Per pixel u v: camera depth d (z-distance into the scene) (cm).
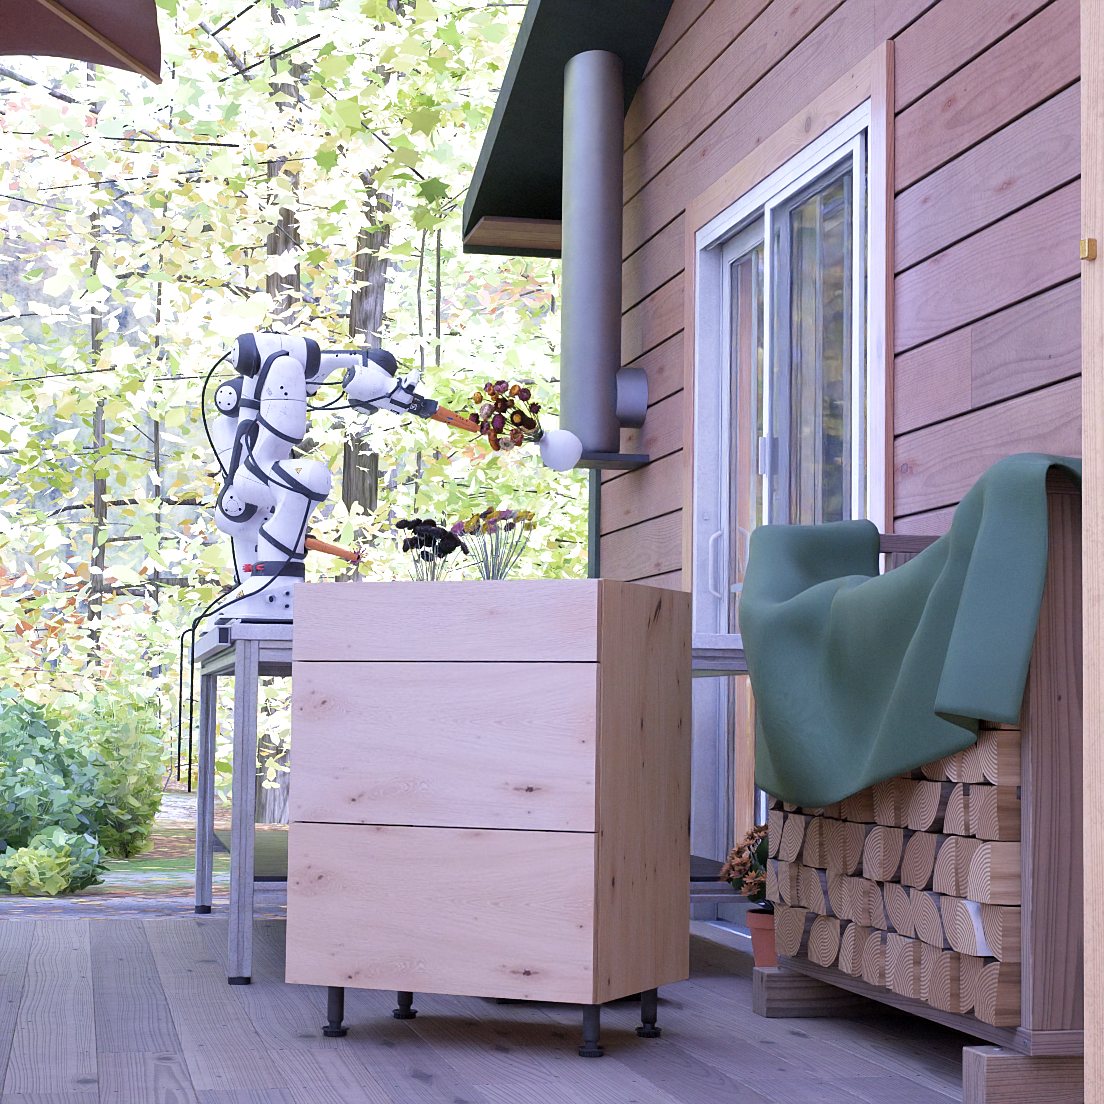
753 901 473.9
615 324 730.9
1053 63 427.6
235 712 485.8
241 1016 431.7
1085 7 218.3
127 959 528.8
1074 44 418.7
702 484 662.7
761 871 471.9
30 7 463.1
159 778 894.7
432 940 389.7
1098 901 210.5
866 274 805.4
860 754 389.3
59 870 707.9
